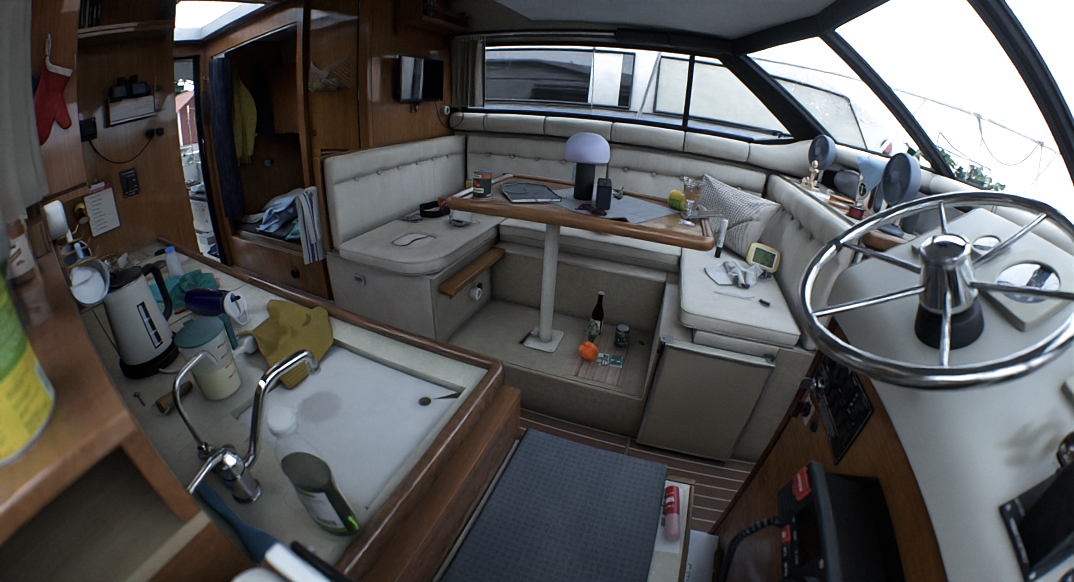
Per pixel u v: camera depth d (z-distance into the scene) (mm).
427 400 696
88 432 97
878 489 294
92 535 111
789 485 338
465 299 1895
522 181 1818
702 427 1364
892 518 251
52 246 300
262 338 768
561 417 1668
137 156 1073
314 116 1962
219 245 2780
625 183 2309
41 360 120
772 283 1510
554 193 1538
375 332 841
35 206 489
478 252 1931
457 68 2248
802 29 1070
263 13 1764
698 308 1285
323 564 190
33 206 476
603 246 1884
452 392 710
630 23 1849
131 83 940
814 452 496
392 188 1991
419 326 1721
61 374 119
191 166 3929
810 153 1690
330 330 822
